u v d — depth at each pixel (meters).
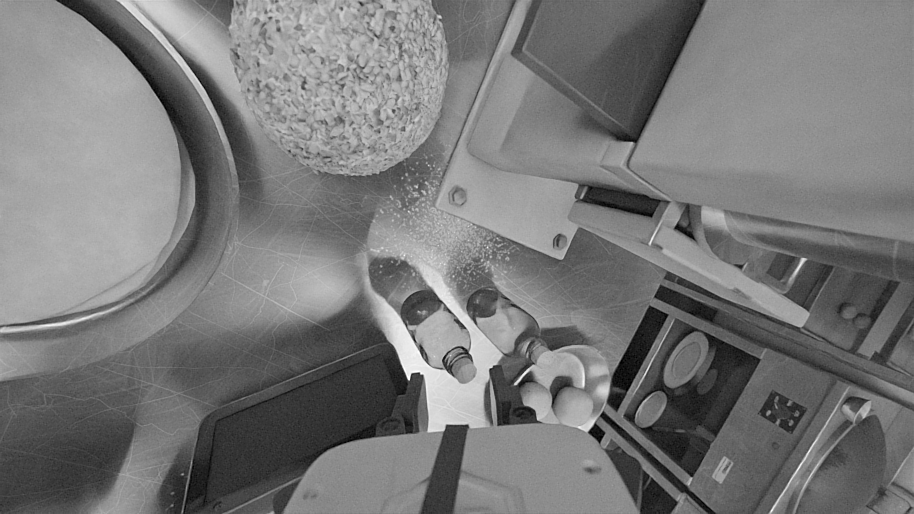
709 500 1.191
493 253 0.331
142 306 0.224
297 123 0.172
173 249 0.226
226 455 0.236
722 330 1.292
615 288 0.417
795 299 1.446
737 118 0.110
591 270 0.391
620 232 0.183
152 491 0.269
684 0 0.133
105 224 0.197
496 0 0.262
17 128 0.173
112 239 0.200
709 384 1.745
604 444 1.540
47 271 0.193
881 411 1.224
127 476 0.258
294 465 0.224
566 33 0.118
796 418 1.071
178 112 0.205
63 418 0.231
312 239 0.260
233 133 0.222
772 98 0.104
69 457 0.239
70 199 0.189
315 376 0.283
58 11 0.168
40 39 0.168
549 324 0.391
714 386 1.778
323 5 0.150
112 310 0.222
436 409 0.361
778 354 1.150
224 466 0.230
